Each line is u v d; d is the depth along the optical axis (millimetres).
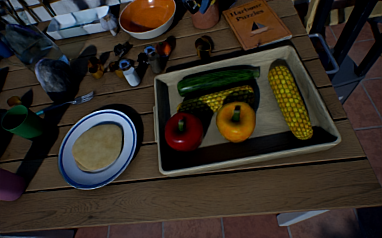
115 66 704
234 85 559
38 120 584
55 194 533
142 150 544
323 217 1021
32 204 532
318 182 432
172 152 517
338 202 409
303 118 453
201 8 444
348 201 407
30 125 560
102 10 836
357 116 1214
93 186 504
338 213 1017
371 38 1440
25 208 531
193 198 464
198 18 680
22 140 637
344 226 989
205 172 487
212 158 491
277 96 504
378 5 1155
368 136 1153
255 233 1044
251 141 492
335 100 507
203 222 1111
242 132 422
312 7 1136
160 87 609
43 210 519
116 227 1184
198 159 496
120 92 652
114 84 672
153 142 551
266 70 577
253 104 536
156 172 509
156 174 506
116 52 718
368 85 1288
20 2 1584
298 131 451
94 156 536
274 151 471
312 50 587
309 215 658
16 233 889
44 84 625
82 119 606
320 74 547
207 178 479
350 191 414
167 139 450
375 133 1153
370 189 409
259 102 535
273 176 454
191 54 669
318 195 421
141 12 778
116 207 488
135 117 596
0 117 702
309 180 437
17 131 547
